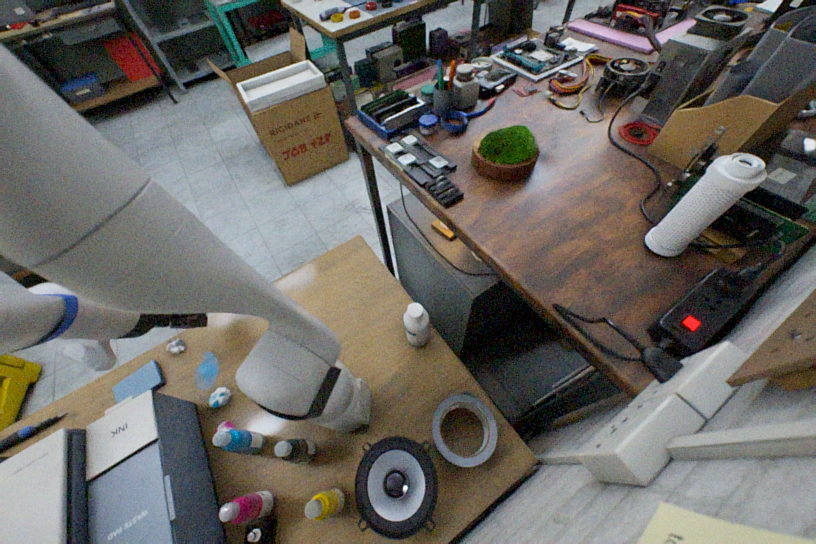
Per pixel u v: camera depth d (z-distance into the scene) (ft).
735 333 1.341
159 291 0.692
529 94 2.676
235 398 2.043
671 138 1.975
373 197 3.431
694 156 1.510
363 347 2.157
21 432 1.988
